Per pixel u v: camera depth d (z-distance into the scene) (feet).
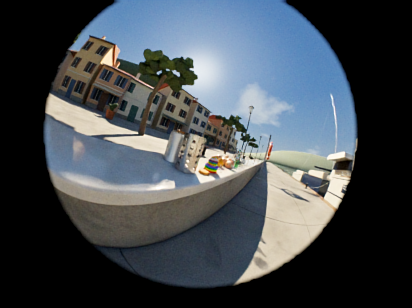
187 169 1.493
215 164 1.998
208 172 1.768
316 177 8.255
